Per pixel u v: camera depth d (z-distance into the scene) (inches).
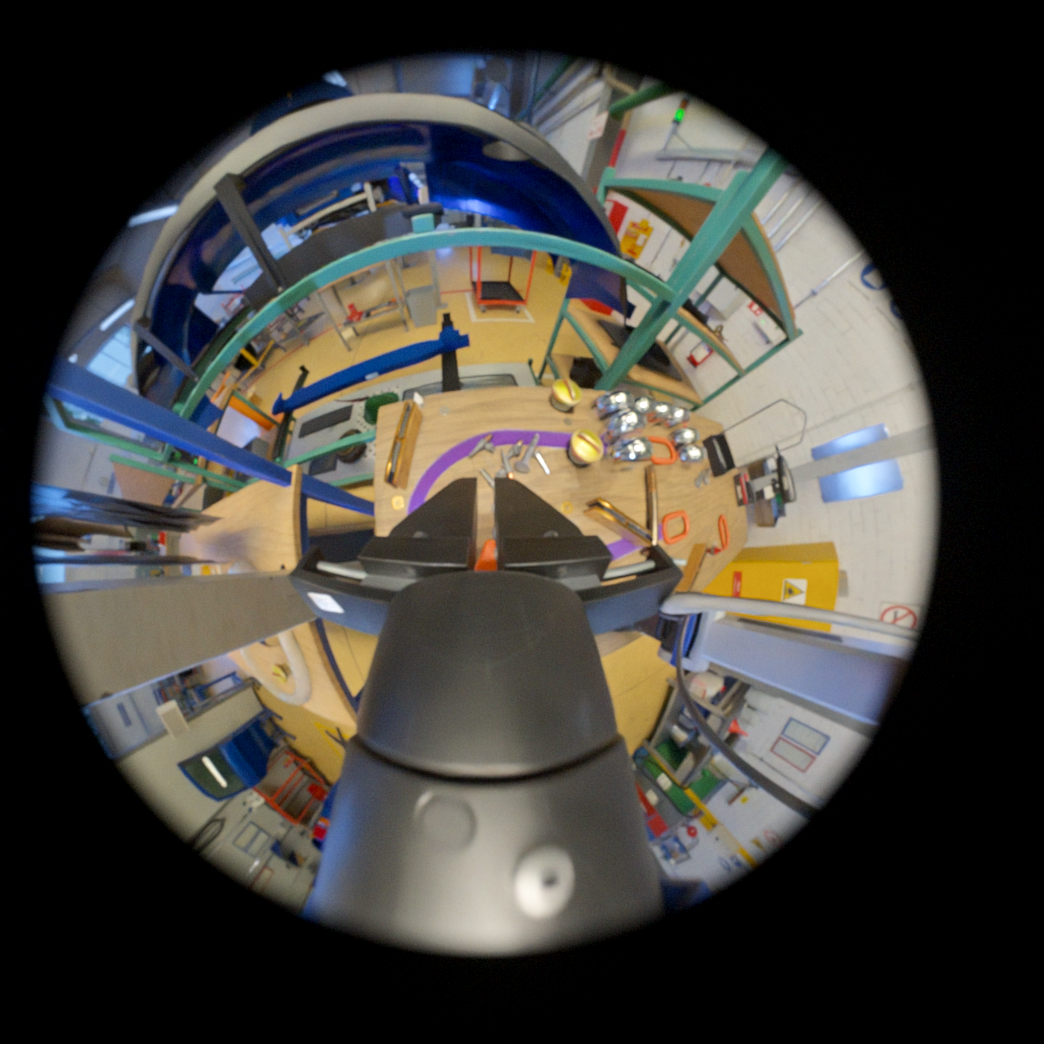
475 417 12.11
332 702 7.35
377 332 56.65
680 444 11.50
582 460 10.43
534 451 11.81
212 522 5.31
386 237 6.78
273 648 7.70
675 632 5.24
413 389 41.36
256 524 9.86
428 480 11.27
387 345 54.50
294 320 66.61
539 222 5.37
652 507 10.56
